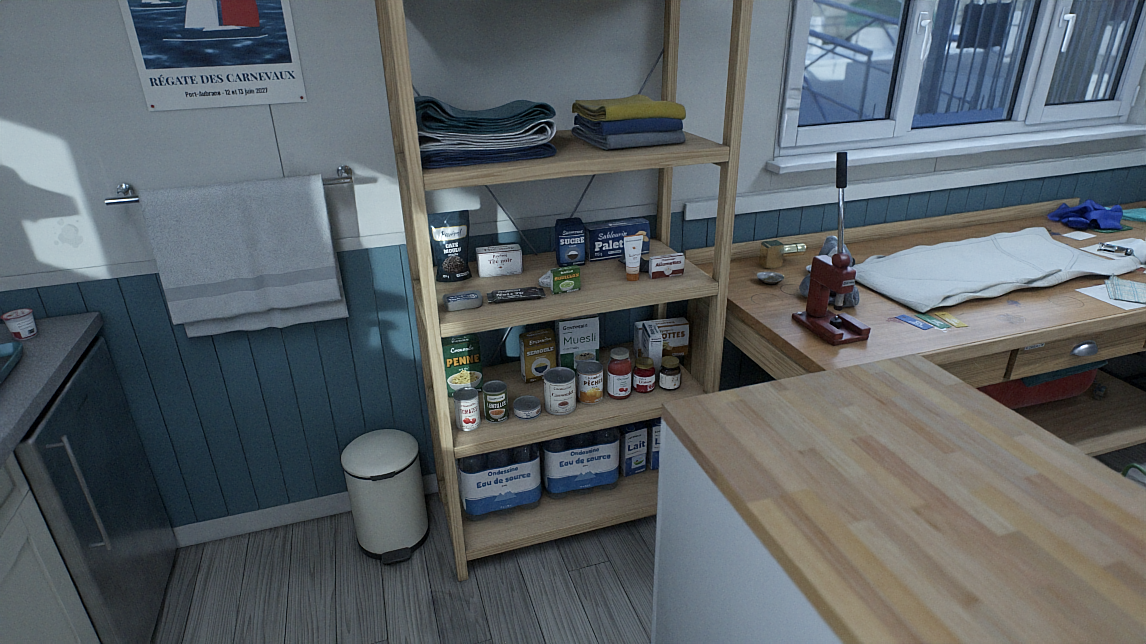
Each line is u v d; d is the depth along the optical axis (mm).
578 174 1739
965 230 2764
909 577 971
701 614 1371
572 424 2060
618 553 2275
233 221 1842
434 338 1804
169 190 1780
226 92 1832
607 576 2186
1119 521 1062
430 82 1983
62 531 1588
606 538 2340
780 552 1037
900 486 1150
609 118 1780
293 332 2160
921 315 2046
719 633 1299
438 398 1882
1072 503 1102
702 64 2213
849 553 1015
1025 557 1000
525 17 1990
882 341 1903
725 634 1274
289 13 1802
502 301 1905
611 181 2283
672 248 2458
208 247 1848
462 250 2031
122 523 1880
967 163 2718
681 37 2155
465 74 2004
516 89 2066
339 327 2198
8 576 1402
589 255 2185
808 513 1095
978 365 1950
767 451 1246
